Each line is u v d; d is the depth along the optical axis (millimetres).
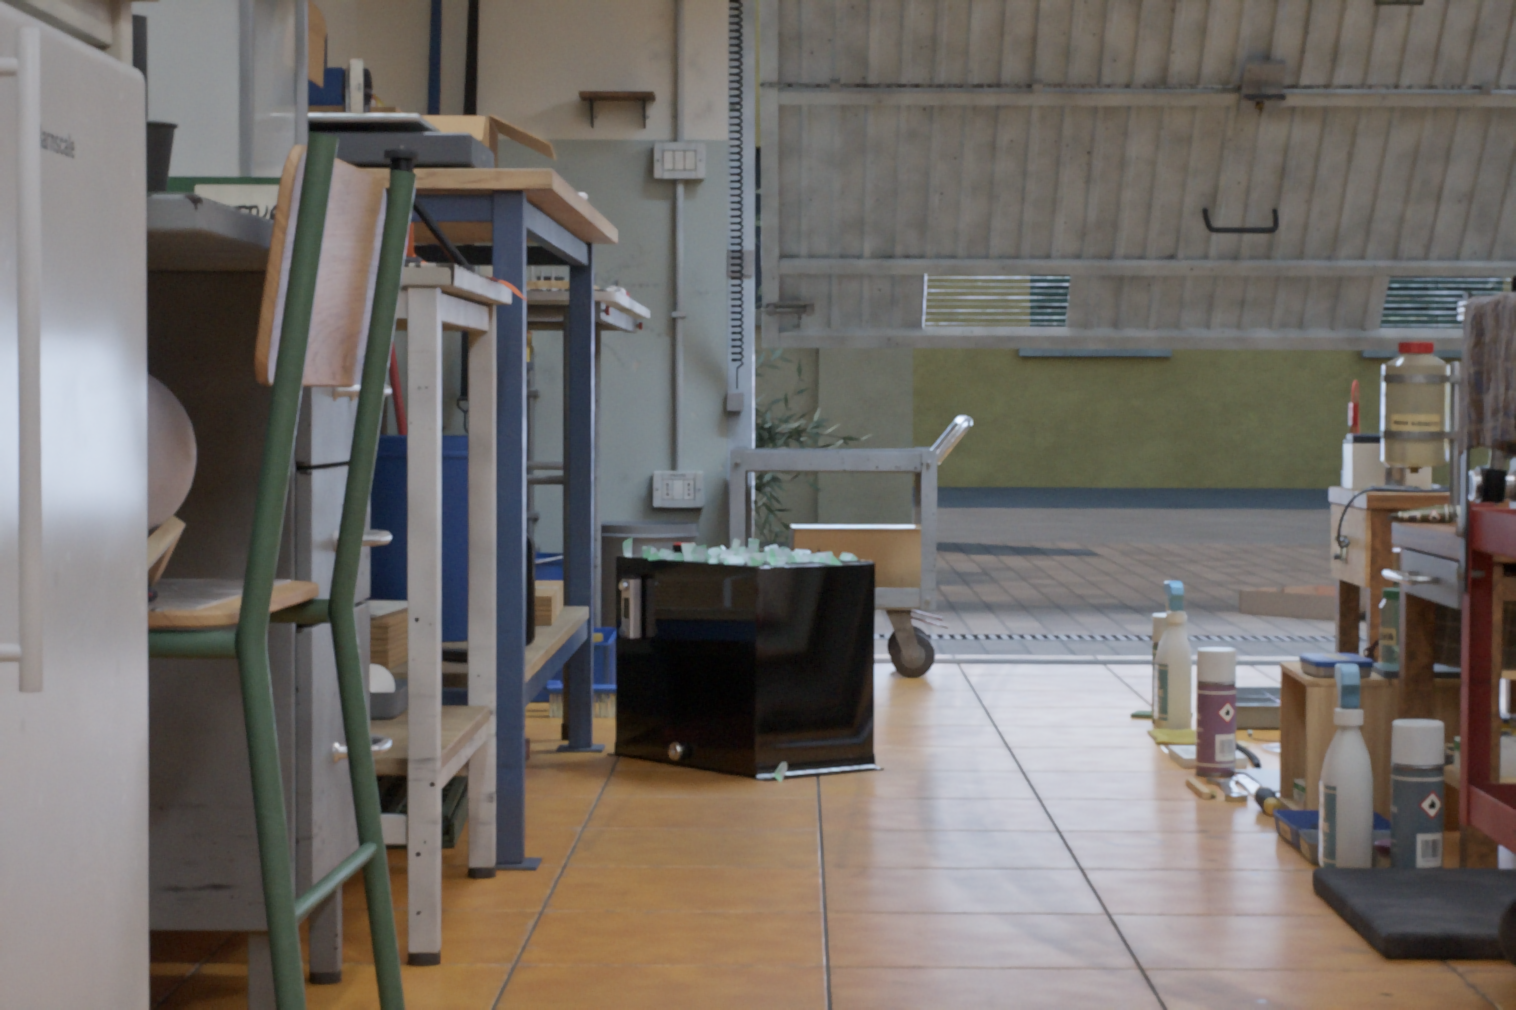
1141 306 7863
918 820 4267
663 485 6746
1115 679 6435
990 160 7497
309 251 2157
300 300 2158
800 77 7301
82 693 1786
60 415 1730
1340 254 7705
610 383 6774
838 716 4816
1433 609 4087
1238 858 3925
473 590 3719
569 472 5072
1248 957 3227
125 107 1893
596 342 6305
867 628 4848
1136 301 7850
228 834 2694
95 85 1812
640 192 6757
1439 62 7239
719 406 6773
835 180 7539
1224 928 3404
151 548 2292
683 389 6773
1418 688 4091
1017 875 3777
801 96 7311
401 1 6748
